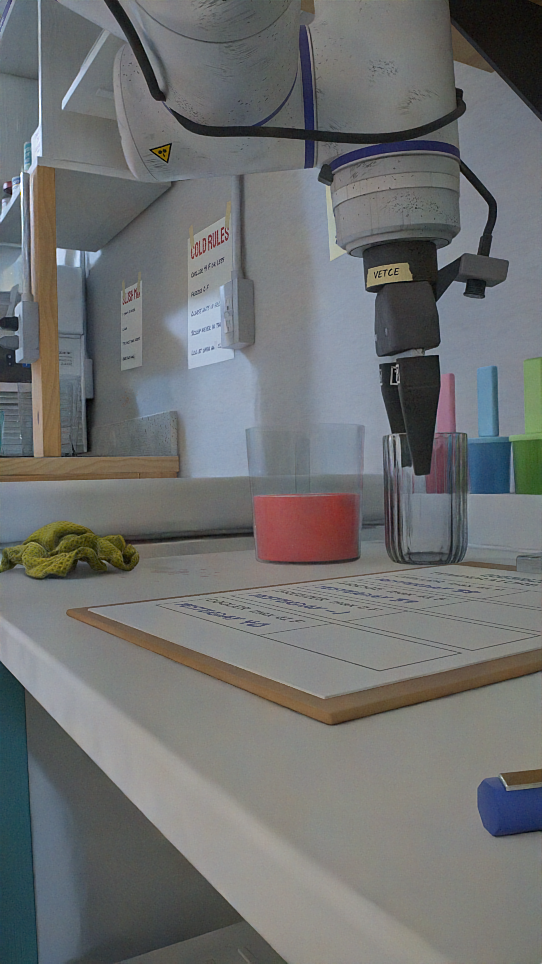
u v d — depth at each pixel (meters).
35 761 0.694
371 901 0.126
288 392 1.302
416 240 0.562
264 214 1.353
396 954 0.116
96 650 0.321
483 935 0.115
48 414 1.568
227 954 0.607
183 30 0.393
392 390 0.634
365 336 1.110
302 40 0.528
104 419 2.186
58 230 1.974
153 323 1.833
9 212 1.826
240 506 0.794
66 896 0.708
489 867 0.136
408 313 0.546
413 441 0.564
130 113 0.531
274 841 0.151
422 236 0.549
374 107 0.530
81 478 1.603
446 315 0.962
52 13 1.560
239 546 0.795
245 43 0.409
